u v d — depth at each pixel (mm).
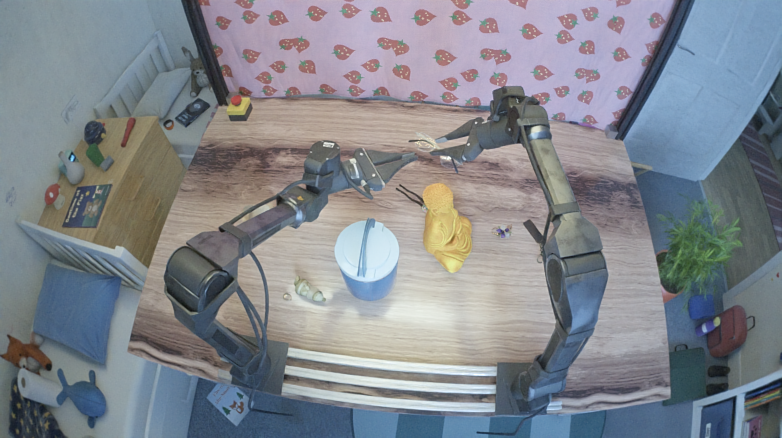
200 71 1808
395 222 1021
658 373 792
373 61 1144
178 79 1879
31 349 909
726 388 1330
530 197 1071
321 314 890
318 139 1170
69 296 1041
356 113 1230
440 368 813
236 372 704
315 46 1101
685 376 1413
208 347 832
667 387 767
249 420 1405
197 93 1893
